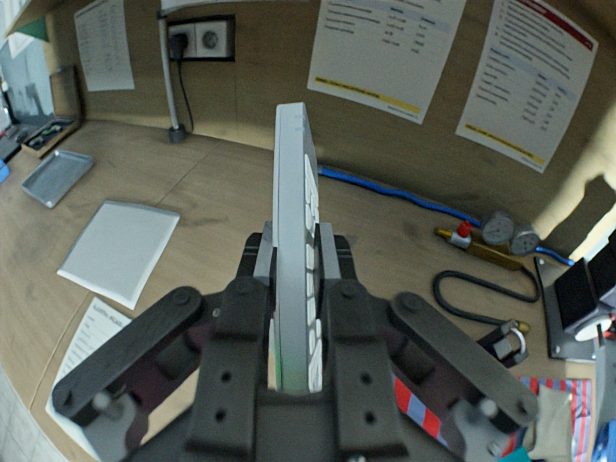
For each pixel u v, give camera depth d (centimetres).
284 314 8.8
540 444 15.8
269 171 48.6
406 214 45.1
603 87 15.7
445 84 31.9
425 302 7.0
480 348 5.4
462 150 38.8
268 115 47.3
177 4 14.3
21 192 37.9
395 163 46.2
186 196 42.2
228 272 33.9
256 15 32.1
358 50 32.9
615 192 25.0
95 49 40.9
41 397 15.0
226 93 45.8
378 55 32.5
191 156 50.0
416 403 24.3
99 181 42.9
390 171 47.9
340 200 45.4
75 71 46.8
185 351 7.1
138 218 37.7
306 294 8.8
